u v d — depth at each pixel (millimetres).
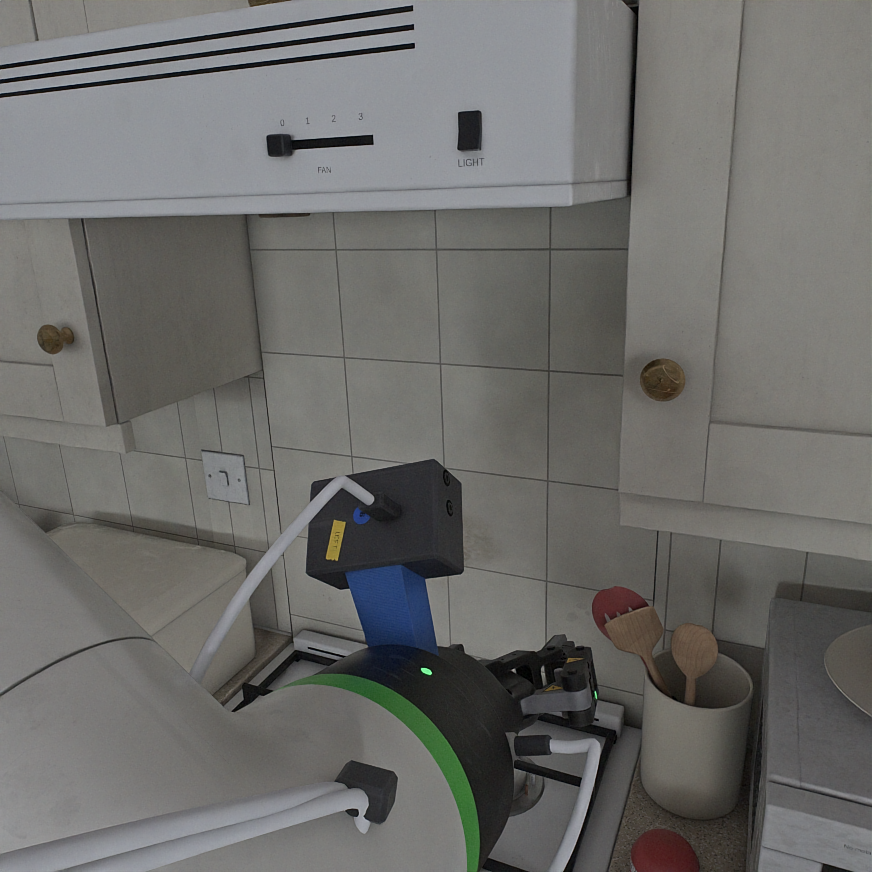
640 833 889
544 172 447
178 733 195
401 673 292
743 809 916
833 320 557
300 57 488
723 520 649
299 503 1213
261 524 1262
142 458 1332
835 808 591
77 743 181
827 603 916
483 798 272
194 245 1005
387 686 278
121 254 896
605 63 486
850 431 575
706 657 799
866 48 501
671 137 558
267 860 177
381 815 202
